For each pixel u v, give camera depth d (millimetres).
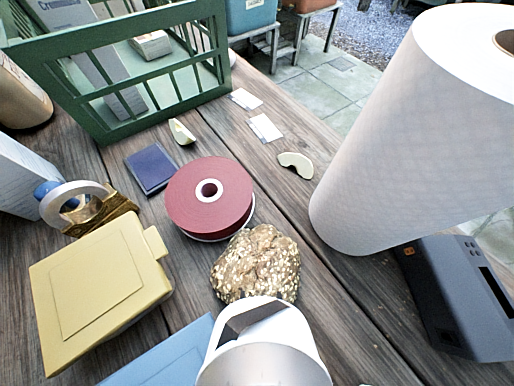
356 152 158
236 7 1361
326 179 226
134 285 187
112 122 389
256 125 392
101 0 486
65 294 183
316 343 218
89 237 211
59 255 202
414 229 159
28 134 380
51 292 185
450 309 194
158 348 164
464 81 82
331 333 223
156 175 318
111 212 261
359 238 211
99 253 202
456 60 90
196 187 275
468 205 117
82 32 243
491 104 79
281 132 385
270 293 211
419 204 132
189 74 475
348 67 2065
